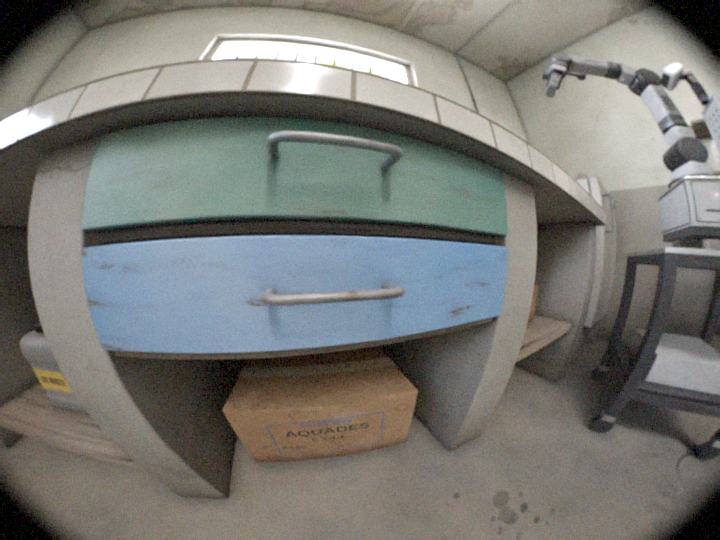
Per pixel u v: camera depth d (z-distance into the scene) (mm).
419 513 175
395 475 289
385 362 503
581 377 521
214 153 131
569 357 536
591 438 233
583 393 427
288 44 508
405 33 638
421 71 736
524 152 219
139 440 124
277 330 174
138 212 116
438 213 212
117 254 113
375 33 585
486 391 325
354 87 130
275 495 212
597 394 391
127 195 108
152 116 93
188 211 134
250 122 135
